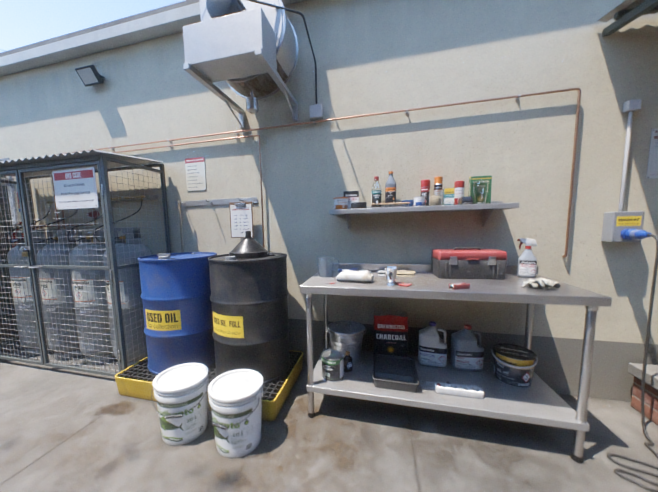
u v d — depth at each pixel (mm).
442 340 1949
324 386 1703
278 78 1755
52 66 2773
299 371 2228
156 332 1971
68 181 2072
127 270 2182
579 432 1357
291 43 1864
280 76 1935
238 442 1429
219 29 1565
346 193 2094
